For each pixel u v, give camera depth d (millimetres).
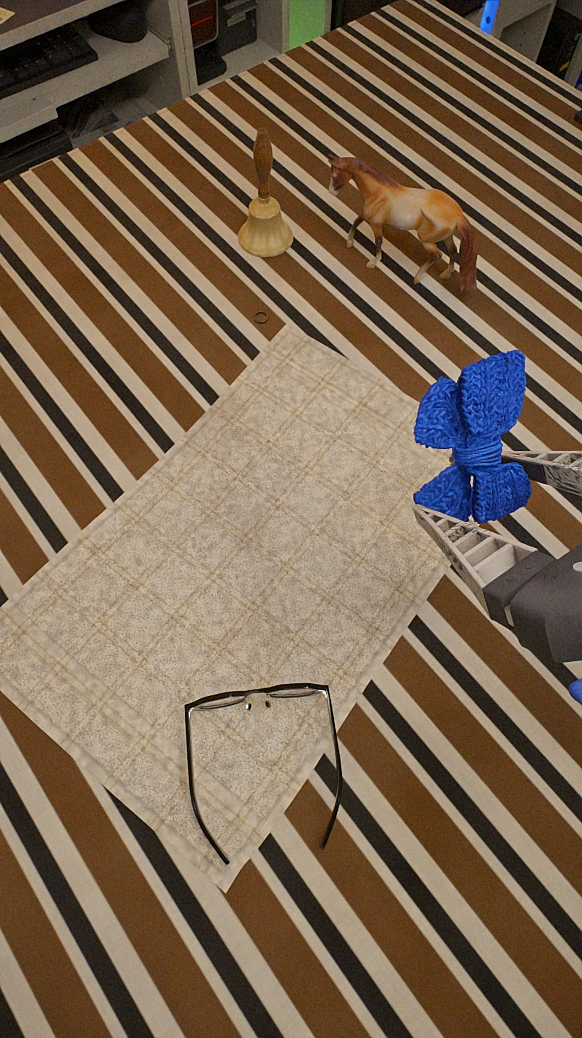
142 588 673
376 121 1021
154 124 1013
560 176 967
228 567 684
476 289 866
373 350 819
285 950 539
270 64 1085
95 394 785
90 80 1031
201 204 934
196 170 966
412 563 688
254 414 770
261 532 702
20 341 820
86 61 1039
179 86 1144
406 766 603
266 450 748
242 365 807
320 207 933
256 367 801
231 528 704
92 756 601
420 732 616
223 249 895
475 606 671
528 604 252
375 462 742
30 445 753
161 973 531
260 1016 519
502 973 533
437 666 644
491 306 853
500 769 602
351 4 1274
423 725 619
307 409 774
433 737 614
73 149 1087
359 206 935
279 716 618
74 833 576
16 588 676
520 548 292
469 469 358
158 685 630
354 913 551
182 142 994
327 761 604
